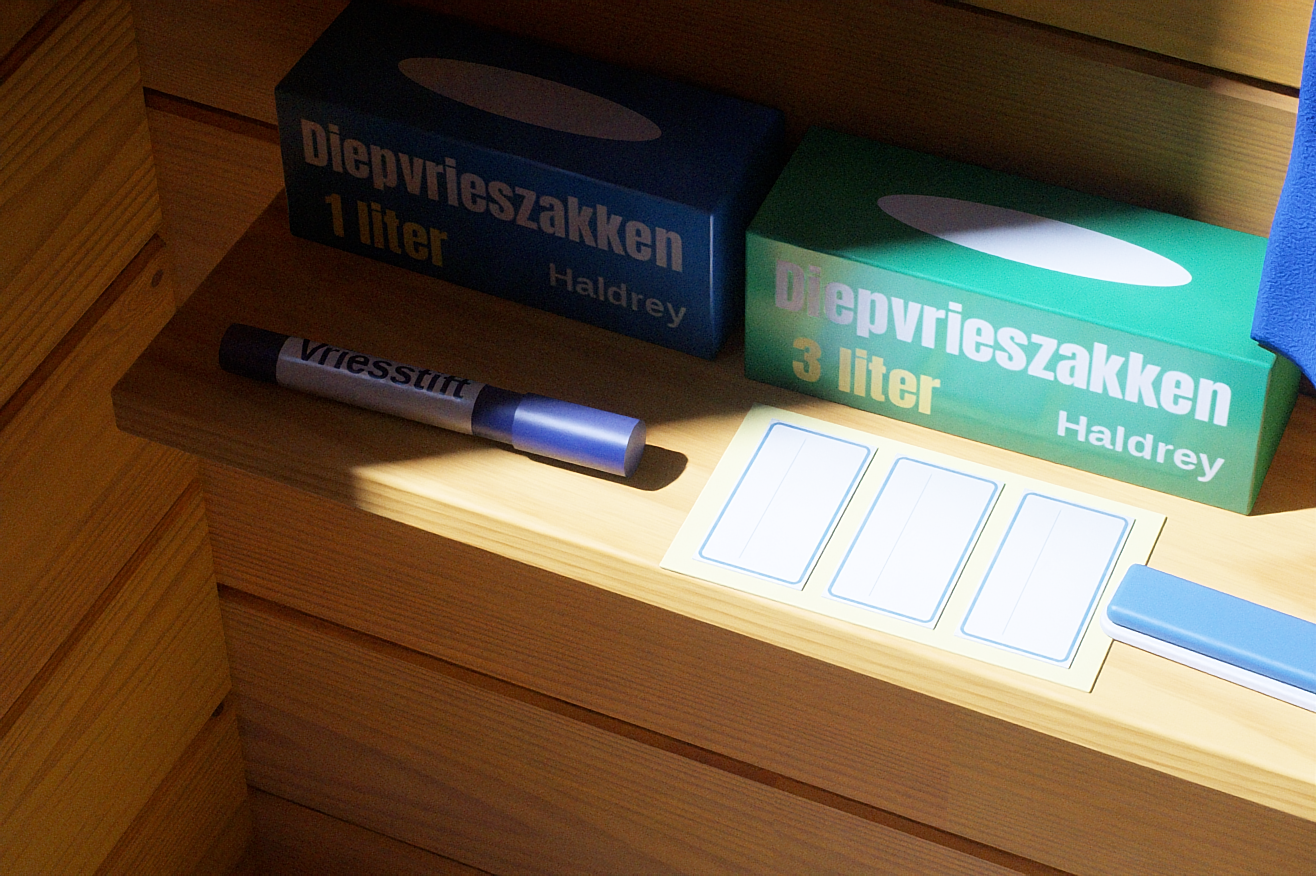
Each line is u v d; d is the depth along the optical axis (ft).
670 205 3.232
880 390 3.266
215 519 4.240
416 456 3.257
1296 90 3.109
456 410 3.236
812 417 3.291
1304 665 2.992
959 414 3.245
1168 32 3.104
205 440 3.317
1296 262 2.943
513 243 3.362
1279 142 3.131
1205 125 3.156
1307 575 3.127
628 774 4.213
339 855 4.623
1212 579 3.124
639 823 4.271
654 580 3.157
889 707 3.908
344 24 3.443
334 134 3.371
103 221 3.771
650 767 4.184
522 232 3.346
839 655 3.112
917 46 3.244
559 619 4.069
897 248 3.174
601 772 4.235
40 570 3.871
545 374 3.341
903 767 3.969
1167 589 3.062
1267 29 3.054
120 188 3.785
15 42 3.485
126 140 3.766
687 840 4.250
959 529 3.167
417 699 4.304
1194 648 3.027
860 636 3.082
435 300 3.425
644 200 3.242
